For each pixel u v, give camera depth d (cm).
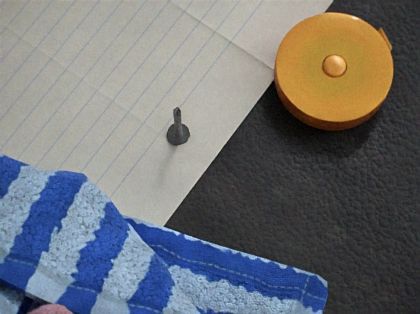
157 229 42.6
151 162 43.9
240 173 43.8
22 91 44.8
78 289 38.7
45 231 39.6
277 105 44.8
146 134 44.3
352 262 42.7
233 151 44.1
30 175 40.8
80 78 45.0
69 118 44.5
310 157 44.1
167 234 42.6
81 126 44.4
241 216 43.3
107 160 43.9
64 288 38.6
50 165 43.9
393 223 43.2
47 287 38.5
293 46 44.1
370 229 43.1
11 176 40.8
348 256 42.8
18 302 38.7
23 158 43.9
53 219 39.8
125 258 40.1
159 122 44.5
